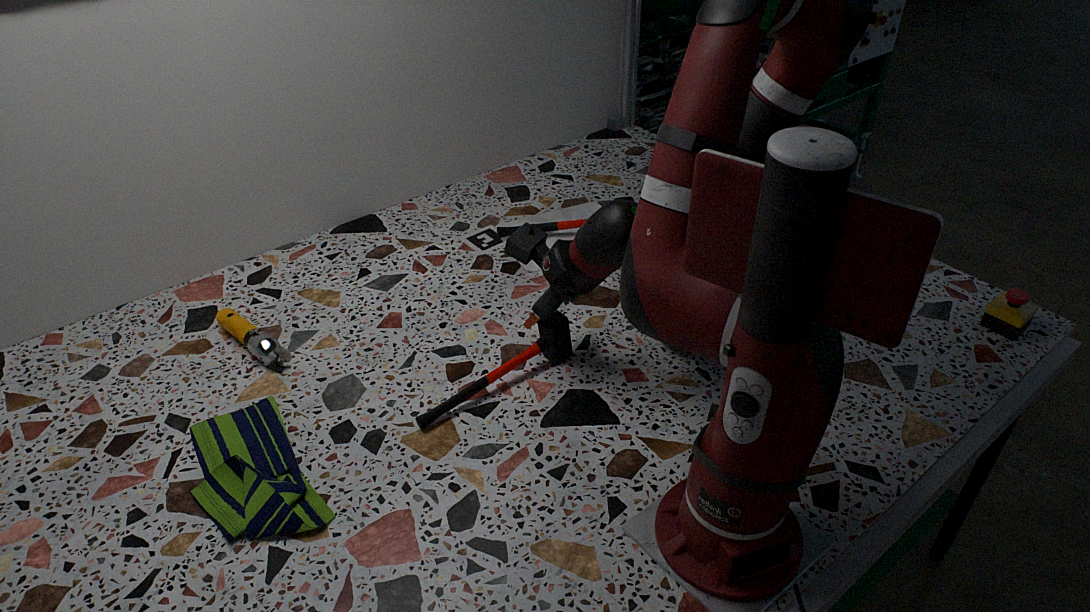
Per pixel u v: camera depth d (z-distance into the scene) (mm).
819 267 735
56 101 1288
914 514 1108
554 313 1335
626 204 1110
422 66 1720
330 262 1650
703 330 910
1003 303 1412
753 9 863
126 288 1522
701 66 896
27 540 1072
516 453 1197
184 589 1008
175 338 1442
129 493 1140
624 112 2182
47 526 1092
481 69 1829
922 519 1761
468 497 1128
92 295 1484
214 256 1613
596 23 1996
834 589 1000
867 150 3545
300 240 1726
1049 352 1383
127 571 1031
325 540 1069
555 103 2038
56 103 1289
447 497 1128
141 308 1522
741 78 886
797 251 717
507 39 1836
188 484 1153
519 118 1981
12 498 1134
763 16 868
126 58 1326
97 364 1383
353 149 1707
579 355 1388
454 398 1254
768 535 963
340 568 1032
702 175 800
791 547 1017
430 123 1808
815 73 993
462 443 1216
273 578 1020
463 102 1841
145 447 1216
